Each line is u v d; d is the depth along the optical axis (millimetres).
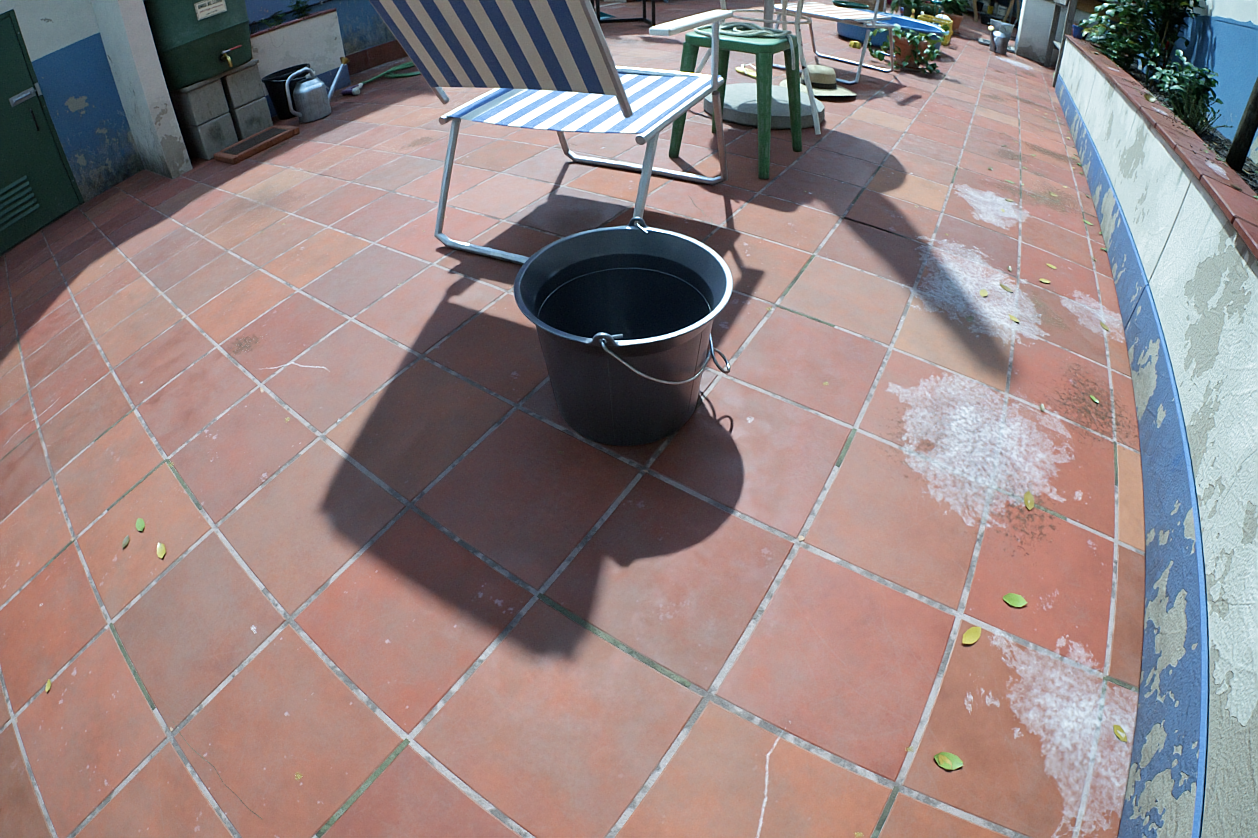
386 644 673
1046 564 690
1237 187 709
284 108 2703
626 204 1545
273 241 1553
